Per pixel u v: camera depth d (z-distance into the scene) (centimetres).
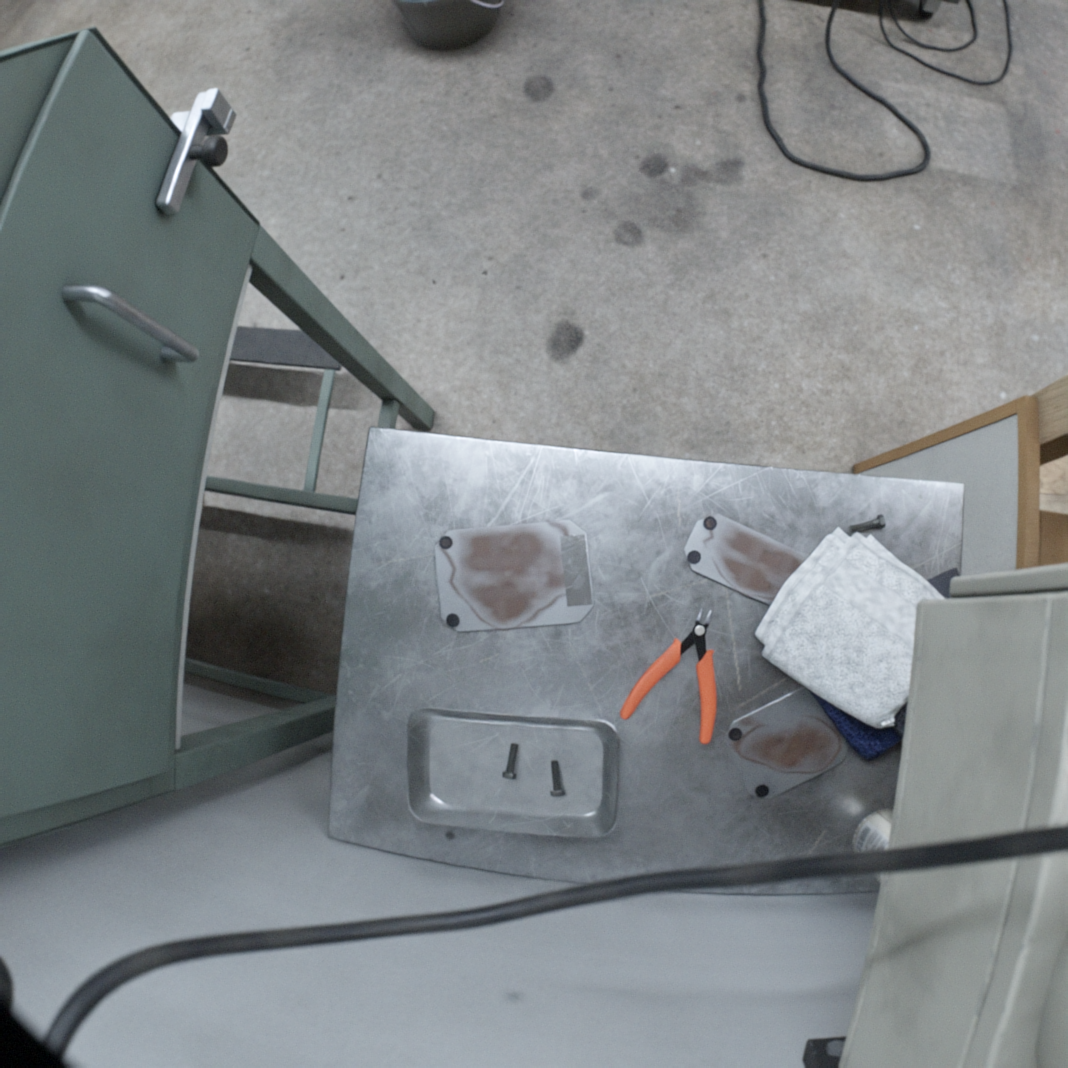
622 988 44.0
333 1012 33.9
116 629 49.3
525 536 73.4
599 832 64.3
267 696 133.2
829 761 67.9
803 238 158.0
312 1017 32.5
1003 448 96.2
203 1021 28.0
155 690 54.5
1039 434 91.1
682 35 171.6
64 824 40.1
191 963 34.1
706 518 73.7
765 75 167.4
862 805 67.0
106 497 48.4
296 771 87.9
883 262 156.8
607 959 48.9
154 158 49.5
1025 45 174.0
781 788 67.3
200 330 60.8
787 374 150.7
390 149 163.8
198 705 110.2
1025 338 152.8
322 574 140.9
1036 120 167.4
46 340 40.1
